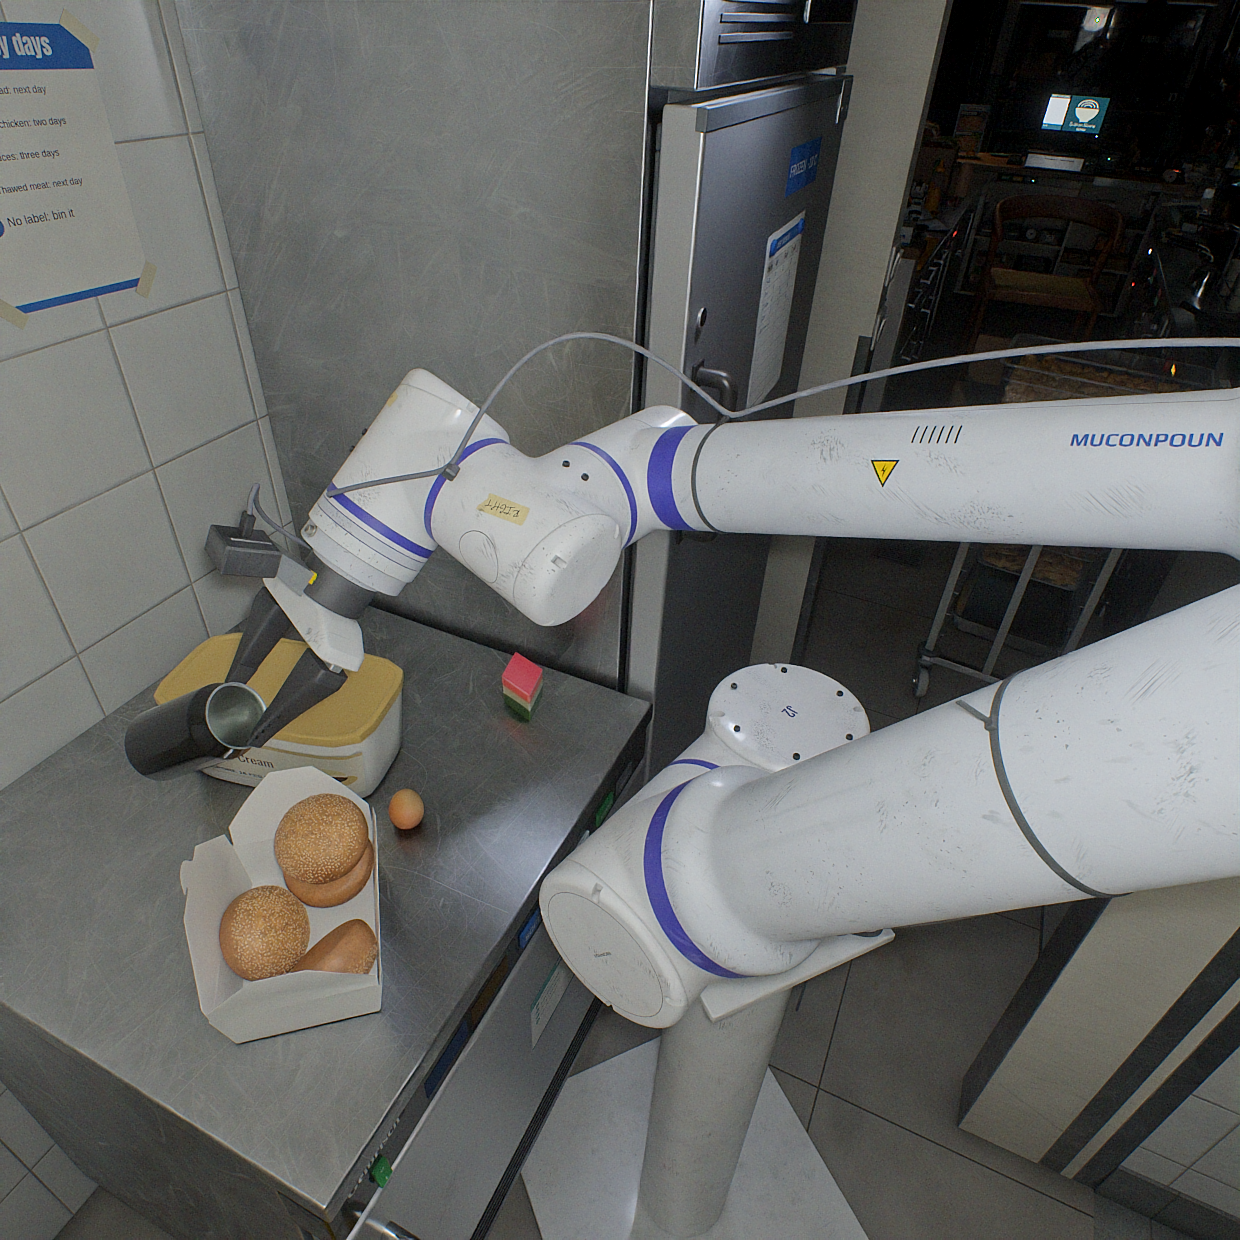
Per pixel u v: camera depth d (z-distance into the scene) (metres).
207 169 1.130
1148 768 0.342
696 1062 1.099
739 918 0.578
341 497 0.654
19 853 1.014
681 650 1.359
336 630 0.665
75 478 1.085
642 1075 1.689
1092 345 0.474
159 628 1.276
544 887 0.701
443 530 0.635
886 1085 1.706
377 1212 0.856
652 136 0.867
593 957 0.699
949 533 0.525
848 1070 1.727
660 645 1.233
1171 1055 1.300
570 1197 1.513
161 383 1.159
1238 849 0.333
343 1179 0.753
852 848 0.477
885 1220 1.516
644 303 0.973
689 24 0.784
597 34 0.822
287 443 1.333
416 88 0.929
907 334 3.885
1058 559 2.308
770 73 0.989
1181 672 0.336
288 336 1.209
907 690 2.701
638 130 0.854
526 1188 1.522
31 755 1.141
